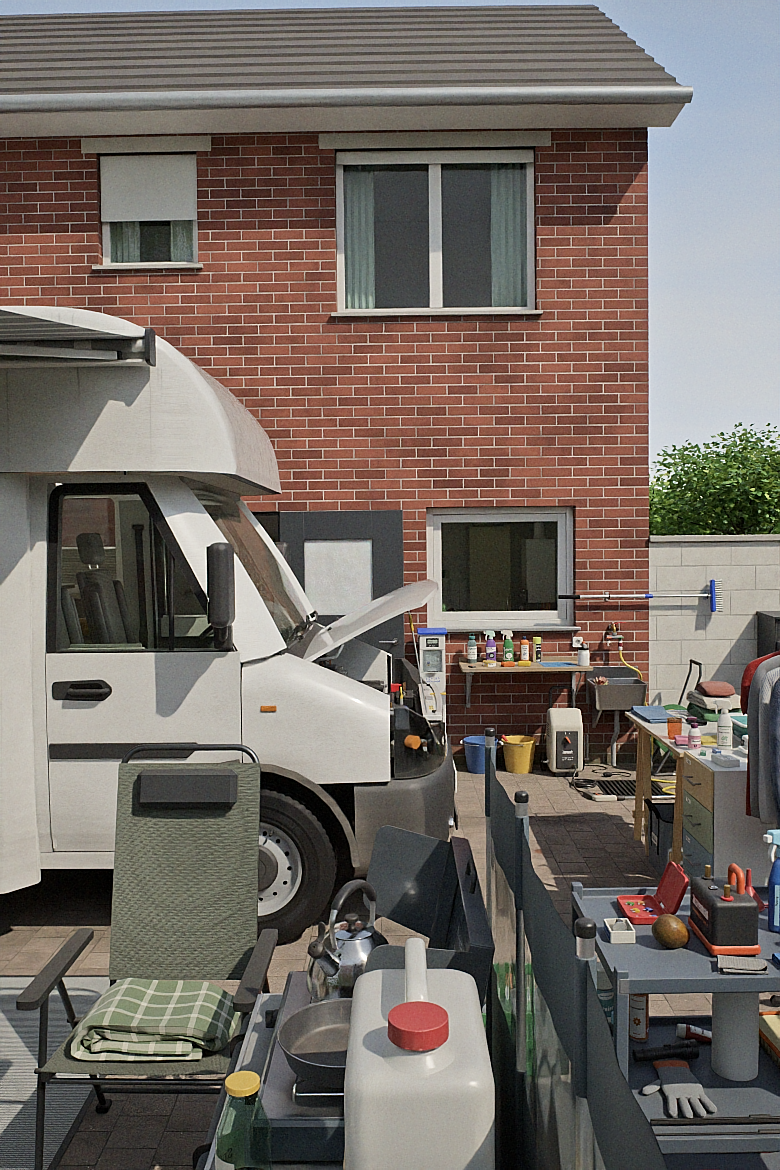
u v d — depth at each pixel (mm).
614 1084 916
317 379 7577
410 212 10067
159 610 6171
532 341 7554
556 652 7667
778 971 2091
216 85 7385
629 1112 846
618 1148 895
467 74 7597
